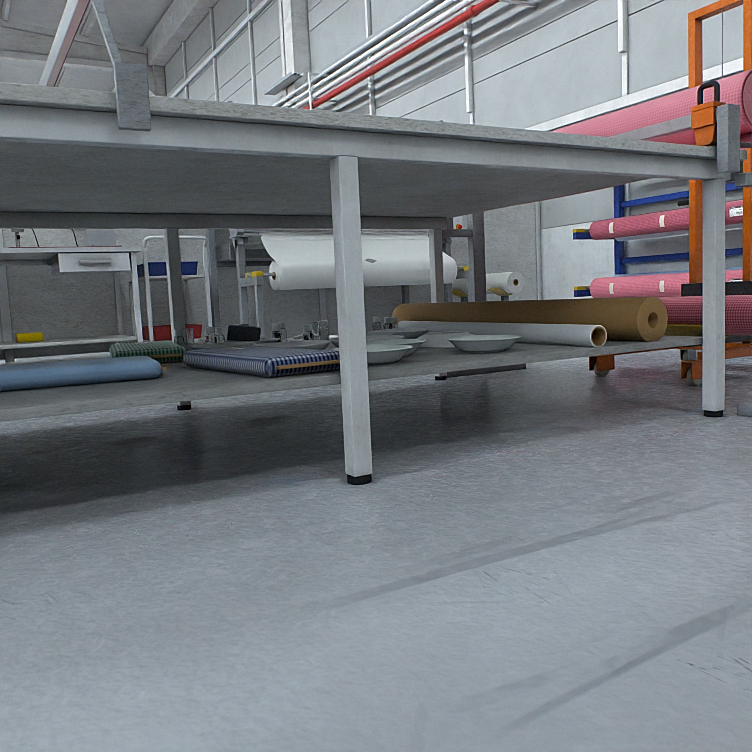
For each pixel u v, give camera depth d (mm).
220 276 6026
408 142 1769
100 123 1425
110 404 1520
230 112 1520
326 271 5241
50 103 1356
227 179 2288
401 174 2349
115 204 2719
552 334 2398
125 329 5685
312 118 1610
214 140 1537
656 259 6330
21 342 4935
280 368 1768
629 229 5943
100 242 5330
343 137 1683
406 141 1766
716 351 2391
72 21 1568
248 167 2101
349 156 1690
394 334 2765
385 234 5856
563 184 2745
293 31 11770
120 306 5537
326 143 1664
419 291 6989
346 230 1699
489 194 2935
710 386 2417
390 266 5503
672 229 5629
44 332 5402
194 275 5270
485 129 1842
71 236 5446
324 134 1660
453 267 5780
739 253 5654
